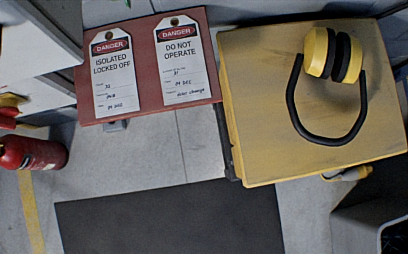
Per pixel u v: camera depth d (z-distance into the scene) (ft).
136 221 4.328
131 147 4.436
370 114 2.053
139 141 4.442
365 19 2.114
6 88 1.568
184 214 4.331
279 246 4.280
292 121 1.915
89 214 4.339
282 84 2.075
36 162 3.514
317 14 2.232
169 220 4.326
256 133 2.050
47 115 3.828
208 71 1.836
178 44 1.846
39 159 3.560
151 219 4.328
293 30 2.107
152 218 4.331
